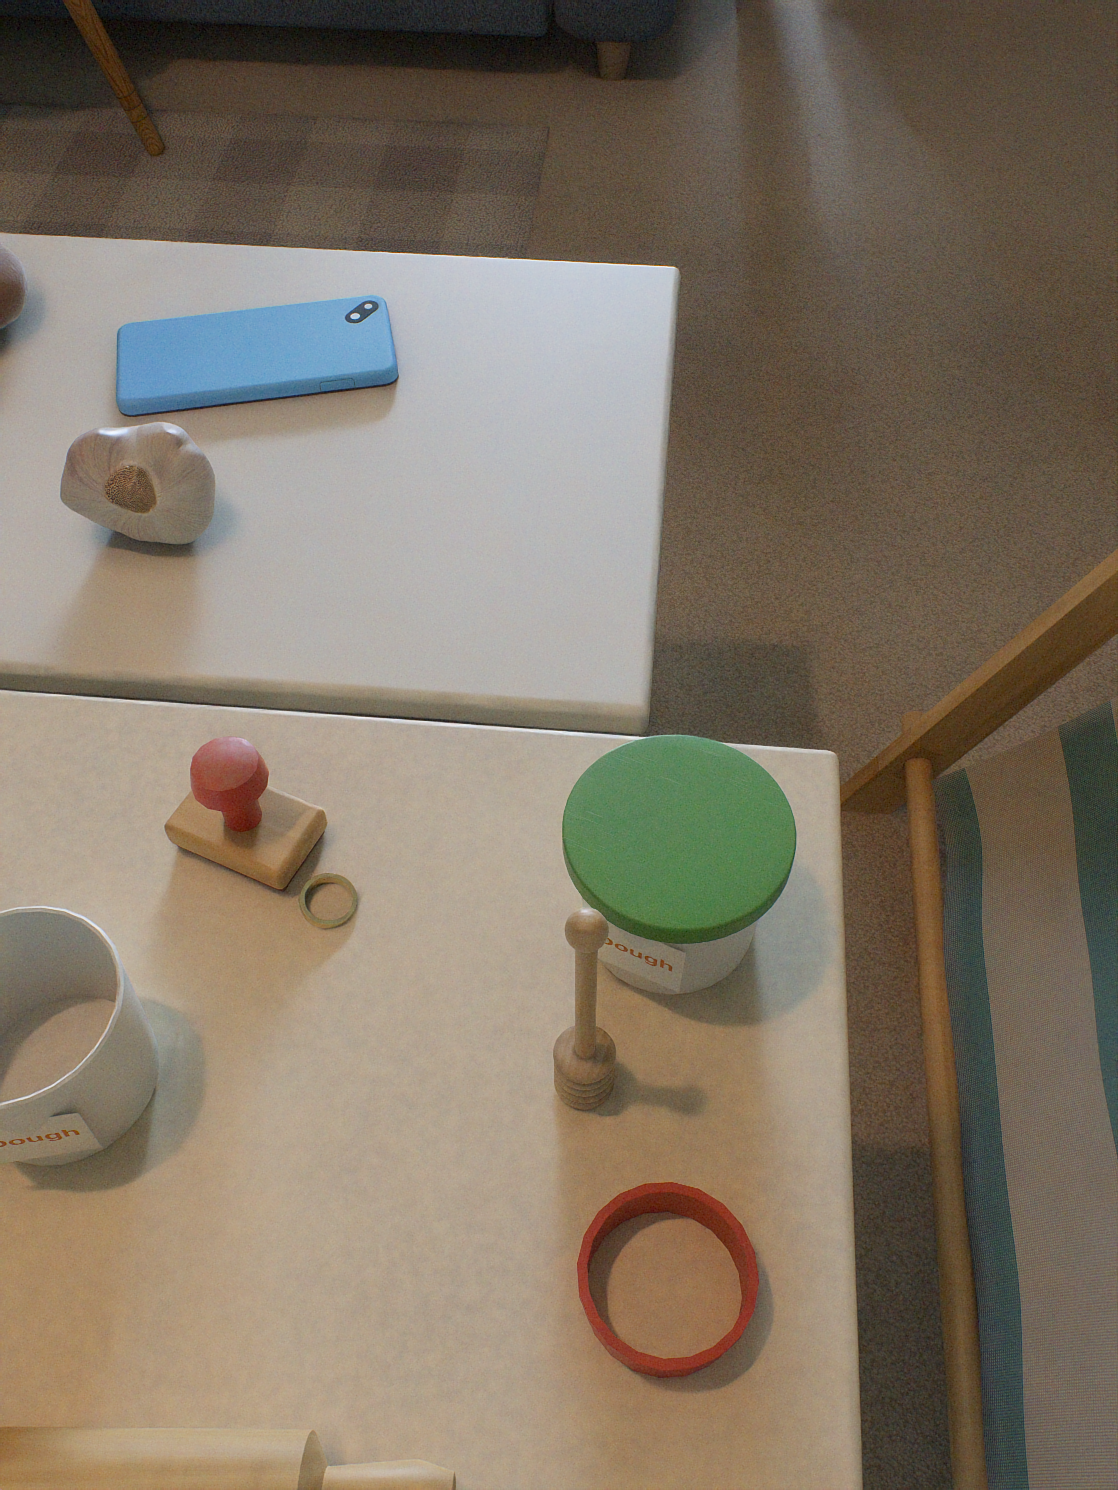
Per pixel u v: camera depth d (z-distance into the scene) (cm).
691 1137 44.3
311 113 173.8
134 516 62.4
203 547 64.7
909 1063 96.4
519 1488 38.3
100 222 159.2
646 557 64.1
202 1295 41.5
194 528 63.1
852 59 180.8
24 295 73.5
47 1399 39.8
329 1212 42.9
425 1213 42.9
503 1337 40.7
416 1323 40.9
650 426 69.6
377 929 48.9
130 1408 39.6
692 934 42.0
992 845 94.3
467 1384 39.9
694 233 157.3
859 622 121.3
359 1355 40.4
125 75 159.1
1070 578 124.3
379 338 72.6
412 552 64.4
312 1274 41.8
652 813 44.4
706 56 181.6
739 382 141.3
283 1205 43.1
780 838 43.8
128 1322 41.0
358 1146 44.2
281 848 49.1
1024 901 89.7
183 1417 39.4
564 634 61.2
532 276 77.3
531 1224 42.6
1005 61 180.1
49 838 51.4
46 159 167.3
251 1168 43.8
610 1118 44.7
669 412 70.6
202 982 47.7
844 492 131.3
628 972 46.6
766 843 43.7
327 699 59.9
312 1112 44.9
